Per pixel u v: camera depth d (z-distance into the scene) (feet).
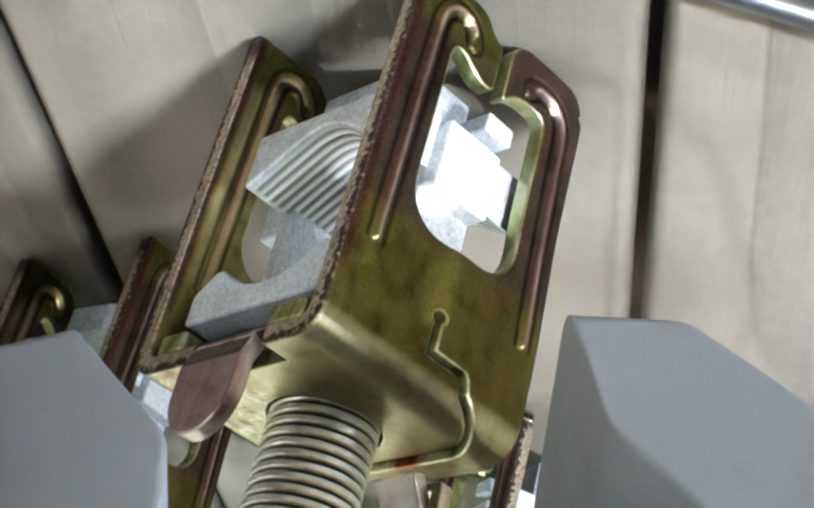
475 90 0.679
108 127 0.844
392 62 0.640
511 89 0.687
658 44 0.786
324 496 0.609
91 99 0.824
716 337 0.883
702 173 0.756
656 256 0.829
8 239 0.980
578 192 0.794
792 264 0.804
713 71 0.691
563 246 0.840
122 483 0.393
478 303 0.637
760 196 0.761
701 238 0.803
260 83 0.731
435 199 0.659
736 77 0.691
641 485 0.423
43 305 0.990
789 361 0.886
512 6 0.686
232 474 1.227
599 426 0.445
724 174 0.753
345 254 0.594
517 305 0.655
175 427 0.594
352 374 0.600
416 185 0.656
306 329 0.581
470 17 0.676
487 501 0.999
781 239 0.787
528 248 0.671
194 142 0.837
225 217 0.701
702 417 0.444
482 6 0.690
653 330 0.501
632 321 0.507
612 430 0.434
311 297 0.617
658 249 0.822
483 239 0.852
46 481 0.394
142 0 0.742
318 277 0.611
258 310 0.636
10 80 0.831
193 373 0.606
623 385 0.460
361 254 0.600
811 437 0.437
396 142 0.628
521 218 0.674
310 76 0.755
